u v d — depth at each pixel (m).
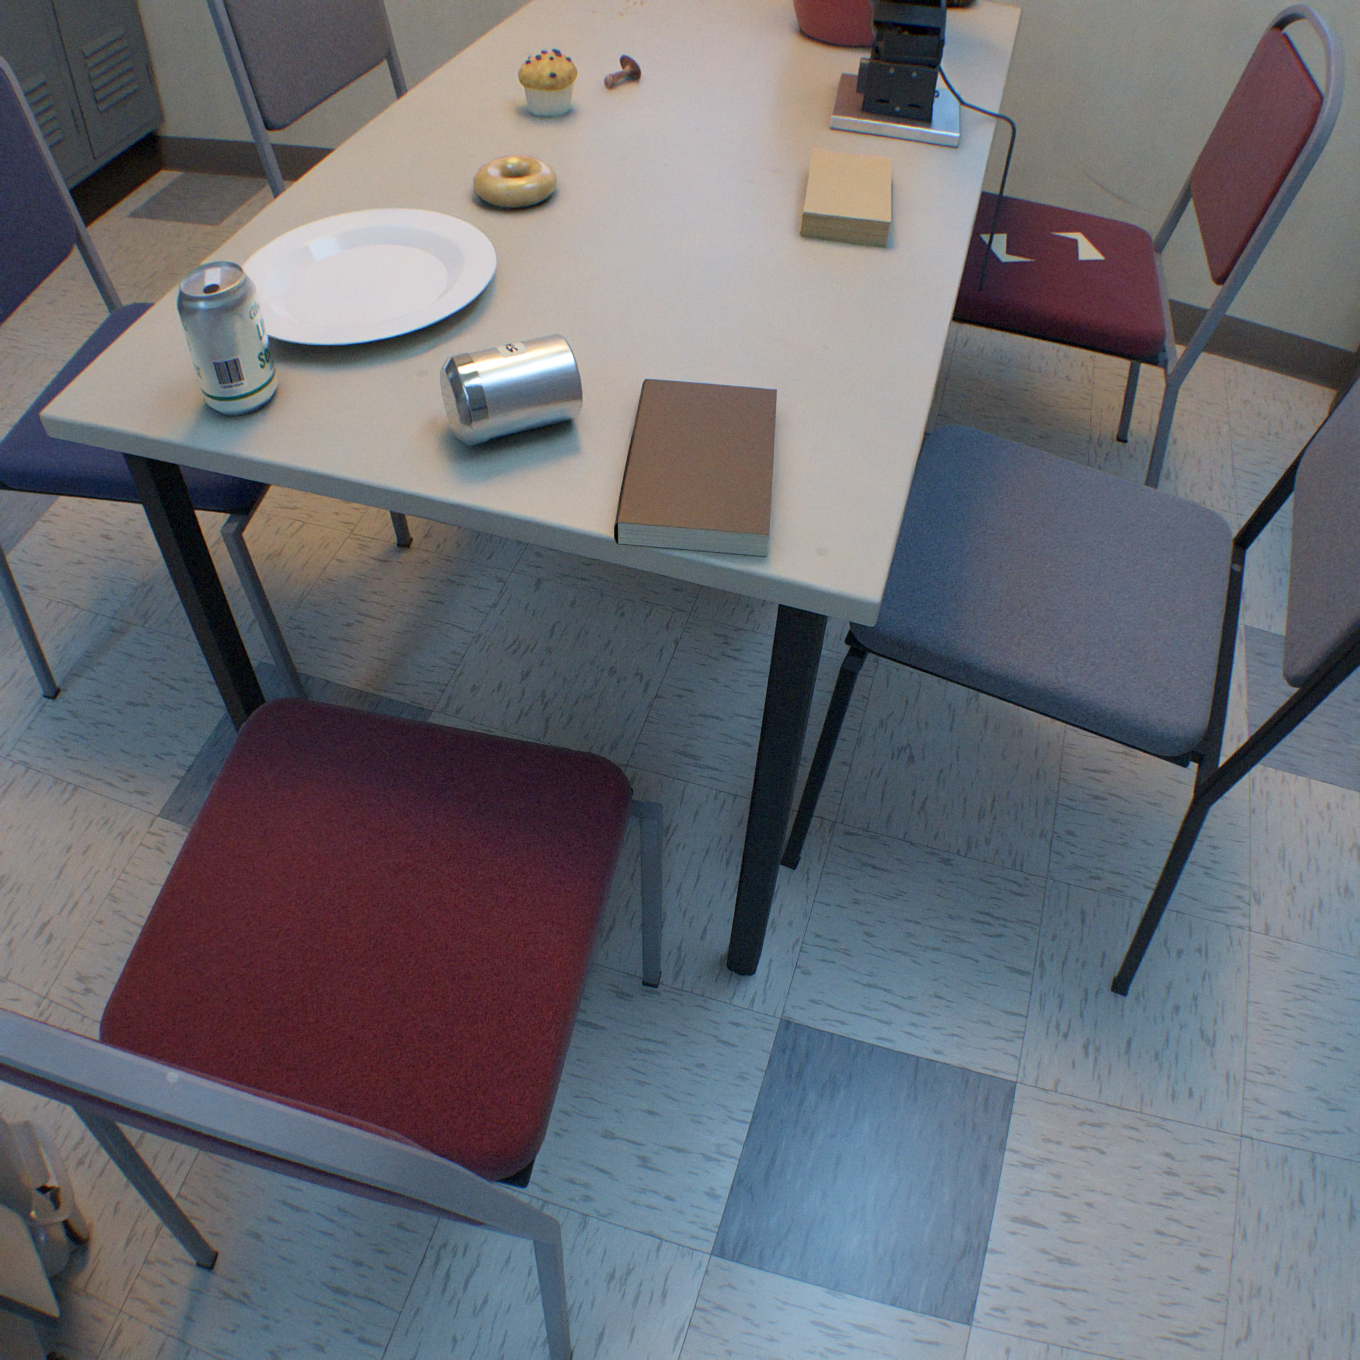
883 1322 1.142
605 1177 1.242
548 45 1.481
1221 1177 1.240
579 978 0.909
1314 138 1.224
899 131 1.293
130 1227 1.166
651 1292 1.160
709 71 1.424
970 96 1.414
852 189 1.140
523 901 0.936
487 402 0.840
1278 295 2.209
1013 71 2.051
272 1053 0.842
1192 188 1.644
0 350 2.260
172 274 2.447
